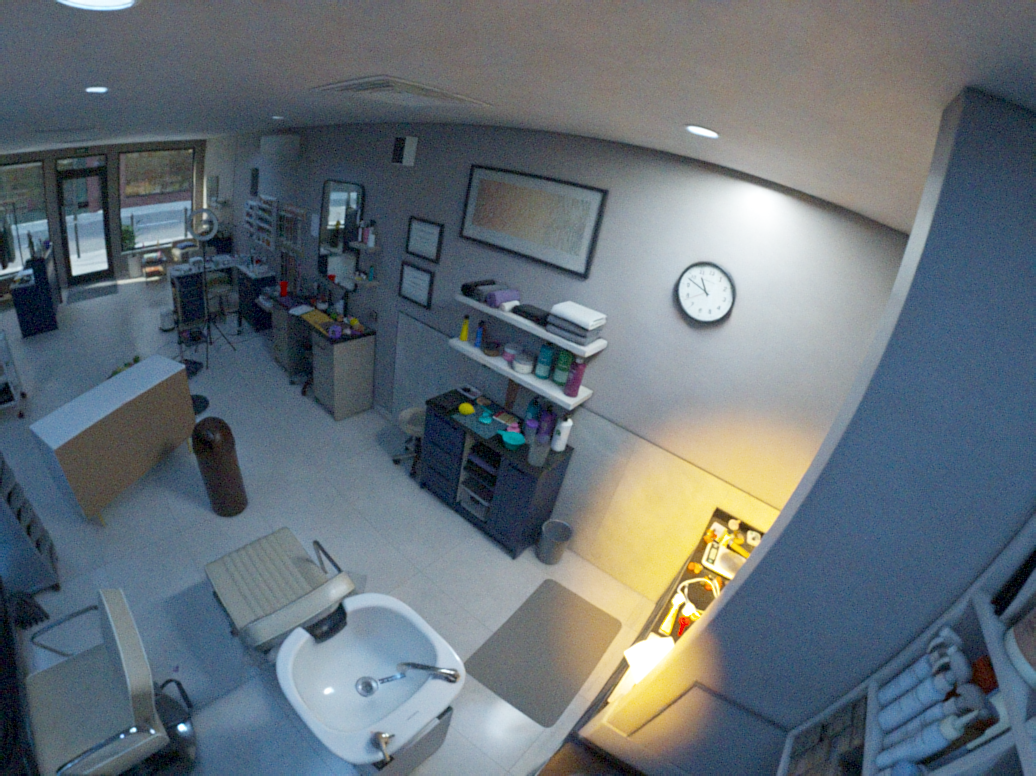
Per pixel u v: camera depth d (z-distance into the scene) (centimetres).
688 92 76.7
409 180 290.9
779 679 57.8
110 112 146.5
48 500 185.8
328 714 100.3
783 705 57.9
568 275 234.1
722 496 207.8
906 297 36.8
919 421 38.4
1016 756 14.6
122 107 137.7
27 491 181.8
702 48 50.3
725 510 208.2
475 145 246.9
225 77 106.9
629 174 195.3
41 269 331.8
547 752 156.1
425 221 288.0
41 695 71.2
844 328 151.0
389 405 379.3
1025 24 12.2
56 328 375.6
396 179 299.2
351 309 380.2
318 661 113.5
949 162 28.4
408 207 298.6
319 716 95.3
